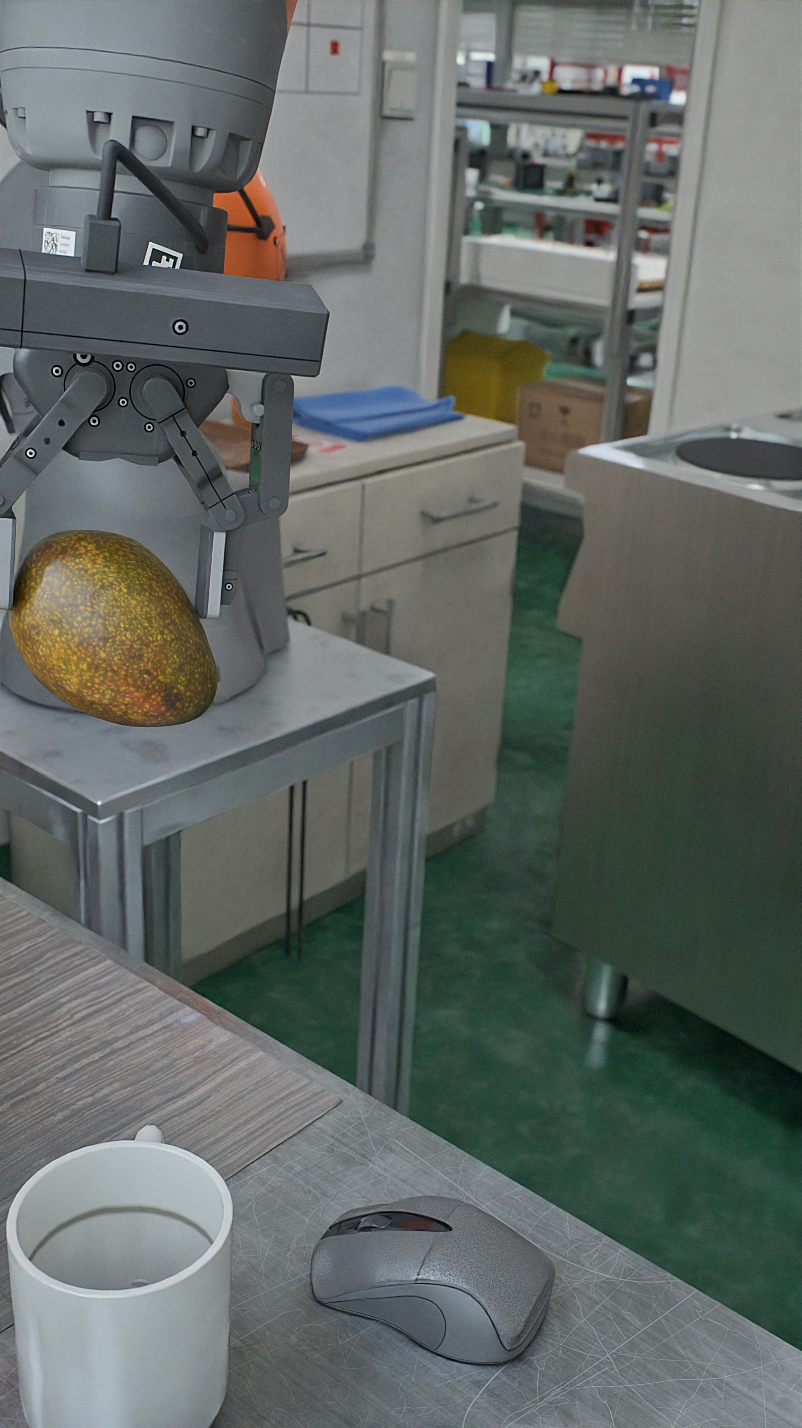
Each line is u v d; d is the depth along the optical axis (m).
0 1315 0.626
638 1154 2.046
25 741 1.186
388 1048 1.492
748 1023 2.087
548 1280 0.633
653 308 4.174
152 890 1.696
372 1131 0.746
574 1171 2.008
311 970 2.414
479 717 2.729
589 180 7.388
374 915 1.449
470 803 2.794
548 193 7.133
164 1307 0.524
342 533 2.281
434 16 2.621
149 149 0.540
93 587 0.602
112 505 1.204
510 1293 0.619
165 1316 0.526
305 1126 0.746
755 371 3.526
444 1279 0.618
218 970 2.400
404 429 2.489
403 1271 0.623
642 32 7.062
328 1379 0.605
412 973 1.483
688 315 3.641
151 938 1.724
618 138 10.192
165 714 0.624
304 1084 0.776
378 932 1.459
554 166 7.492
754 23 3.297
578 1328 0.637
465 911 2.608
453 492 2.465
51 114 0.537
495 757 2.813
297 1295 0.645
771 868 1.993
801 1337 1.764
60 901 2.384
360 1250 0.642
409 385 2.868
